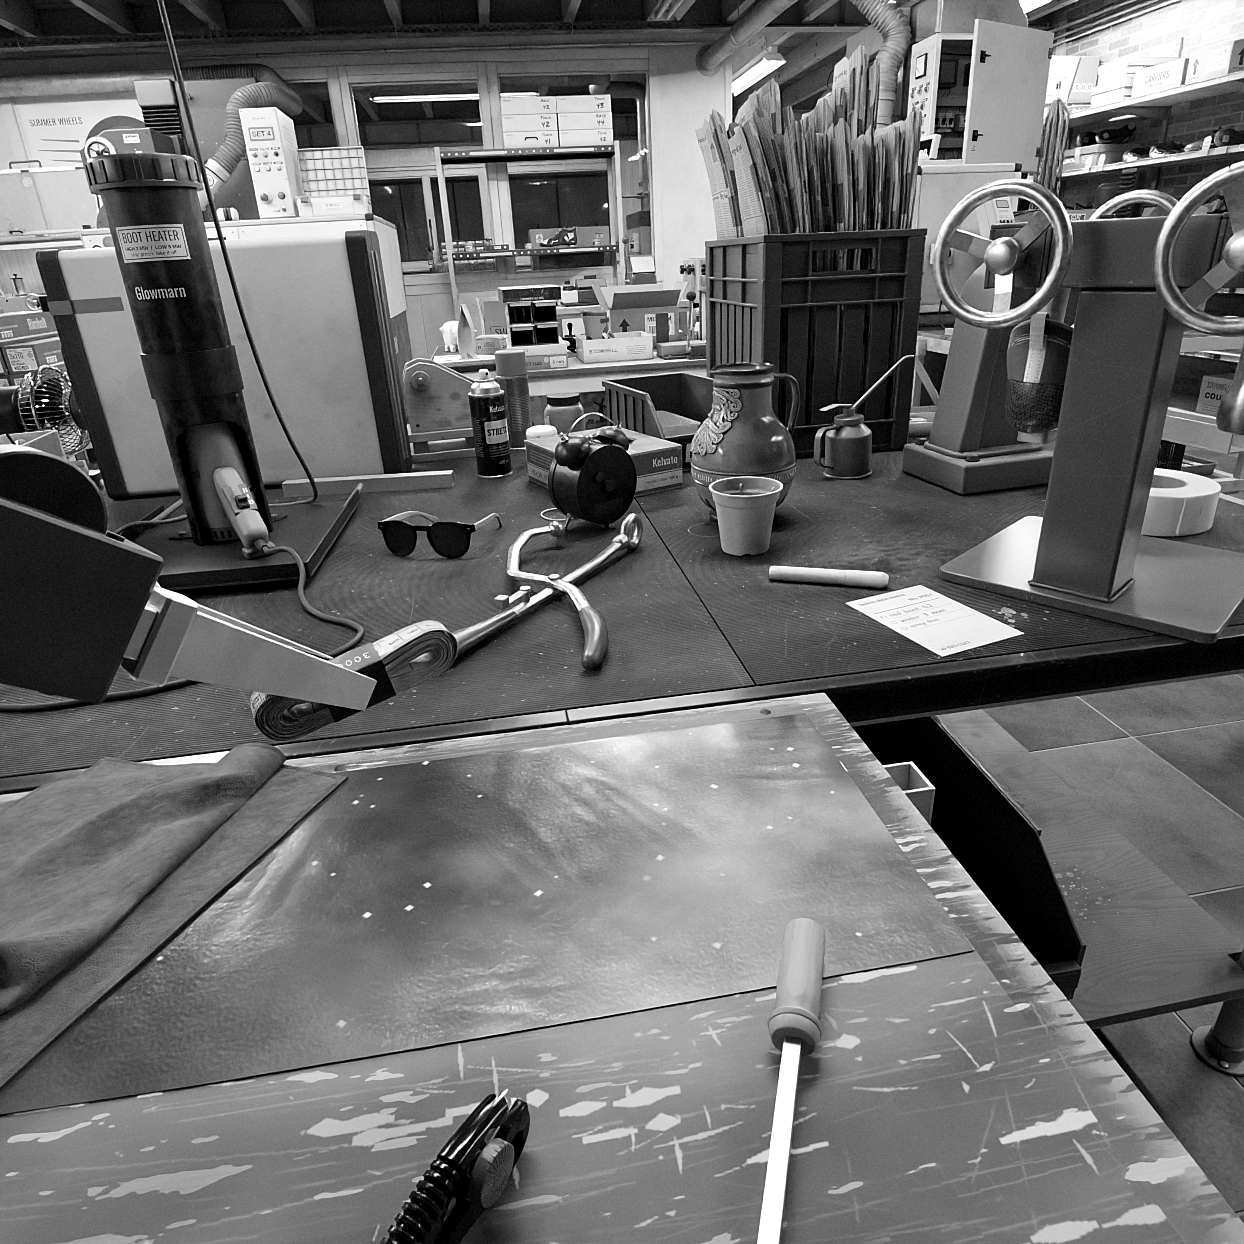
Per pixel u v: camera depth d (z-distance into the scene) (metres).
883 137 1.364
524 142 5.785
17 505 0.254
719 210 1.593
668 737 0.640
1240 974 1.122
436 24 5.397
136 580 0.282
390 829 0.550
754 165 1.324
